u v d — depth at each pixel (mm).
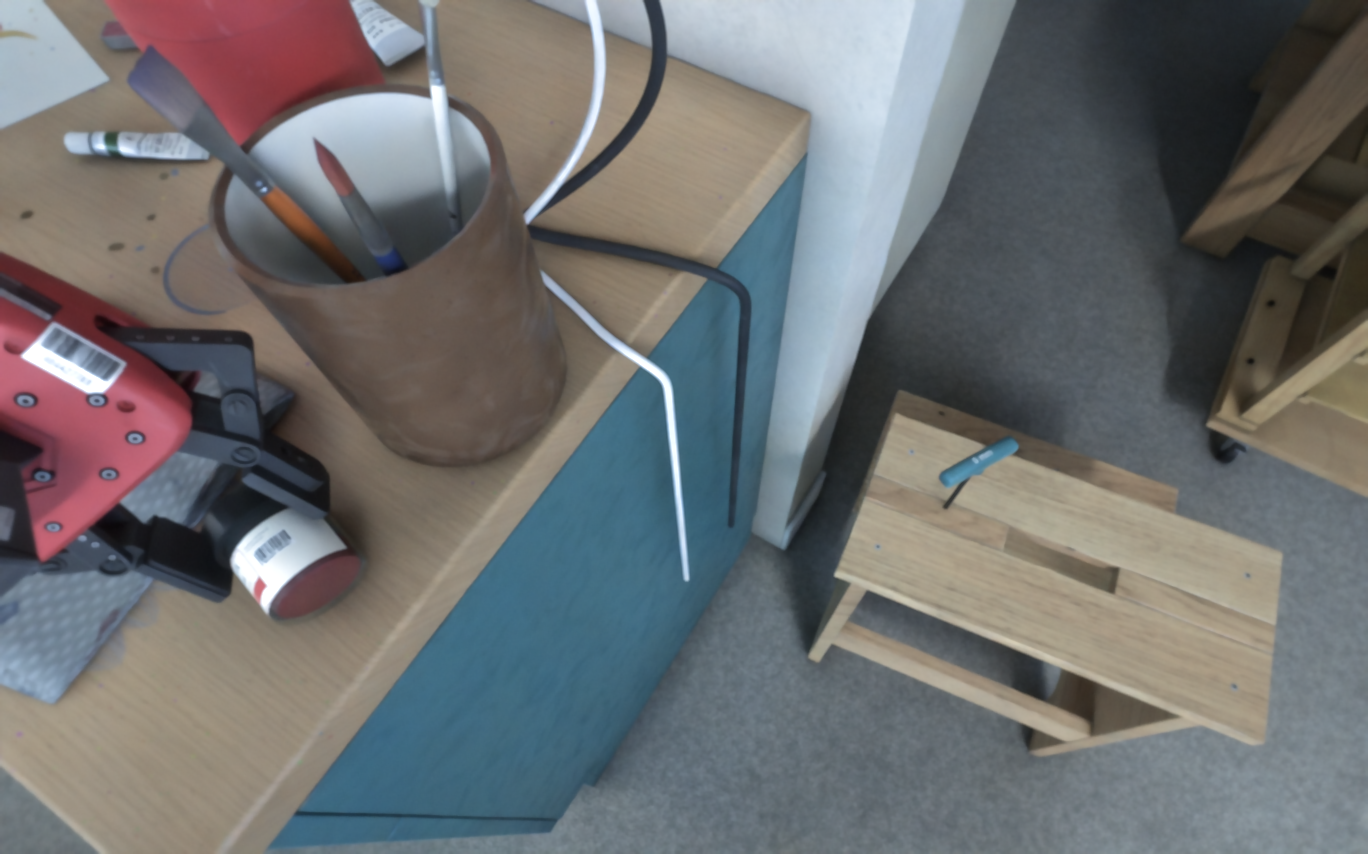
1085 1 1929
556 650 610
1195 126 1718
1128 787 1101
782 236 604
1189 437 1359
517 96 536
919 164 1101
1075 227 1586
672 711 1158
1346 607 1217
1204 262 1540
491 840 1080
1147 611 741
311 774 357
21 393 258
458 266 284
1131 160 1673
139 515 388
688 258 467
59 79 549
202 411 321
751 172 499
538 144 514
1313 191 1412
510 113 528
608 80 542
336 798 392
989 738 1134
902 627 1211
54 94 542
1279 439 1237
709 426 691
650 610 854
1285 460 1237
